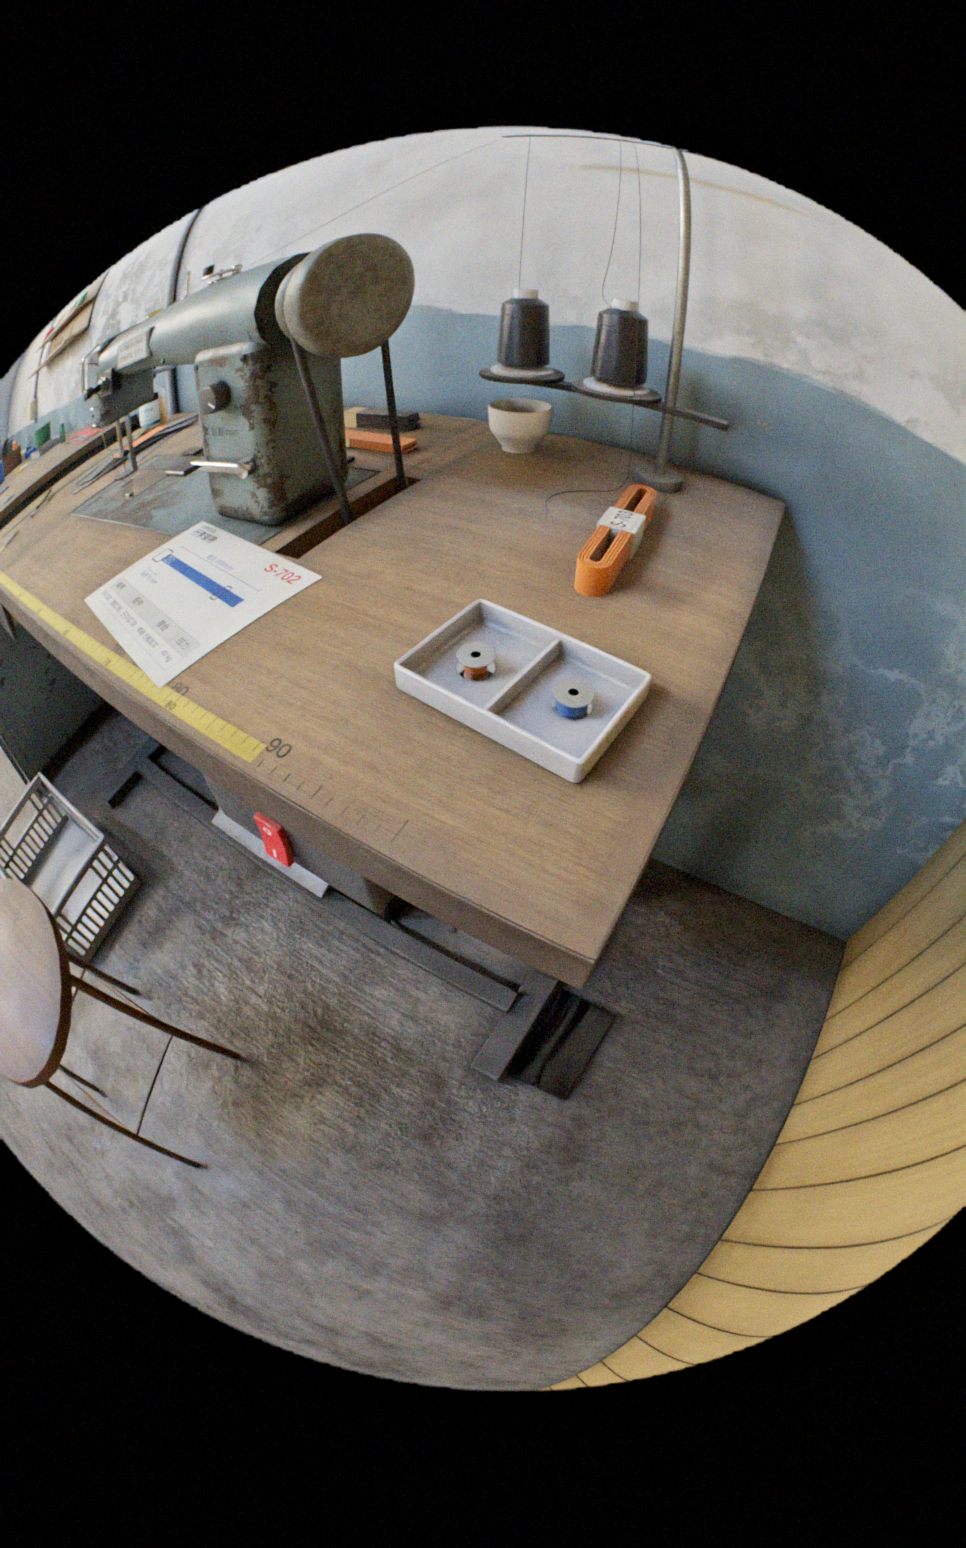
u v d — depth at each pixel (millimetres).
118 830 1125
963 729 609
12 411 1217
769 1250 462
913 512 478
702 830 1028
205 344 332
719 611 406
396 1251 633
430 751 313
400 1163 756
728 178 216
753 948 1024
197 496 541
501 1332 501
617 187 320
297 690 339
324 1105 812
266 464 417
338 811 286
